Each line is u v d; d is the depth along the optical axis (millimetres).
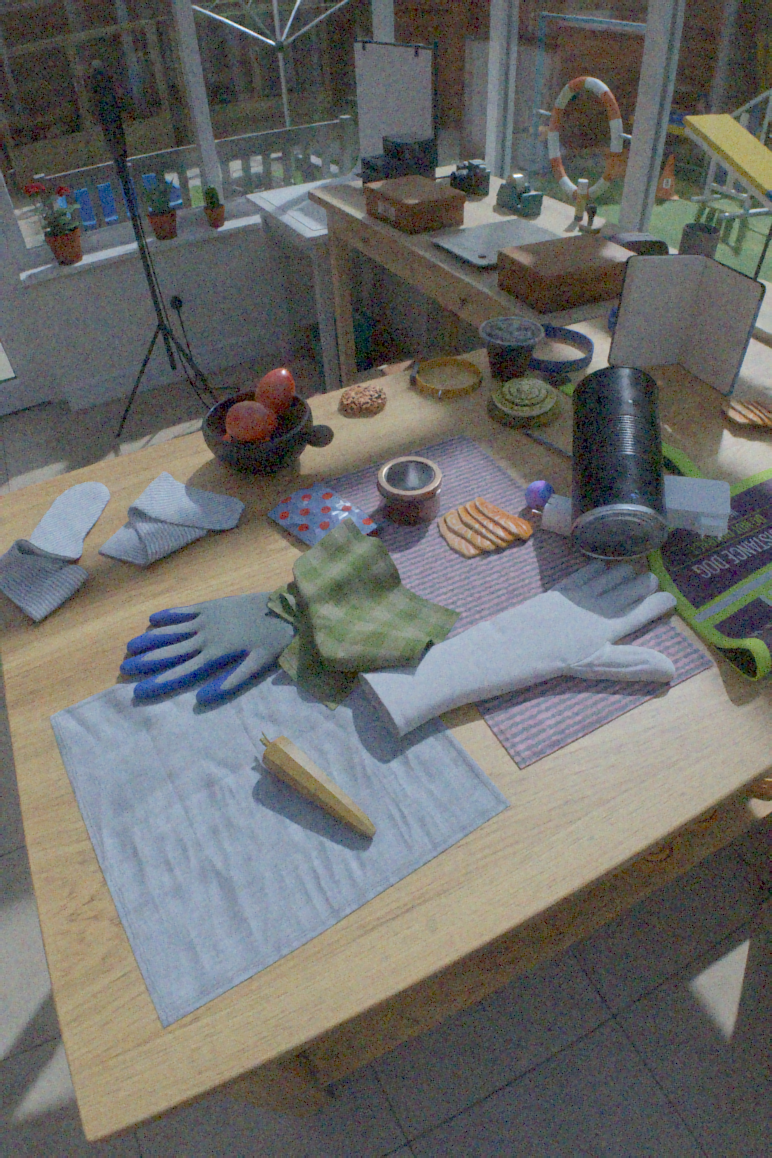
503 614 661
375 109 2304
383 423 958
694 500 710
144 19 5673
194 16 5256
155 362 2834
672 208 4464
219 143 2574
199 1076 420
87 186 2470
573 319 1217
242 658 645
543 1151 1035
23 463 2546
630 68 5195
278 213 2292
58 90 5777
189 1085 416
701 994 1192
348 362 2315
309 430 852
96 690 650
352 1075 1137
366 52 2194
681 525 715
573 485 716
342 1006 450
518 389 946
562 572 730
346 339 2250
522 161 5196
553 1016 1188
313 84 6802
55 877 520
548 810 544
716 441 894
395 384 1034
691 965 1231
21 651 689
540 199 1637
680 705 607
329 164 2875
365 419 968
